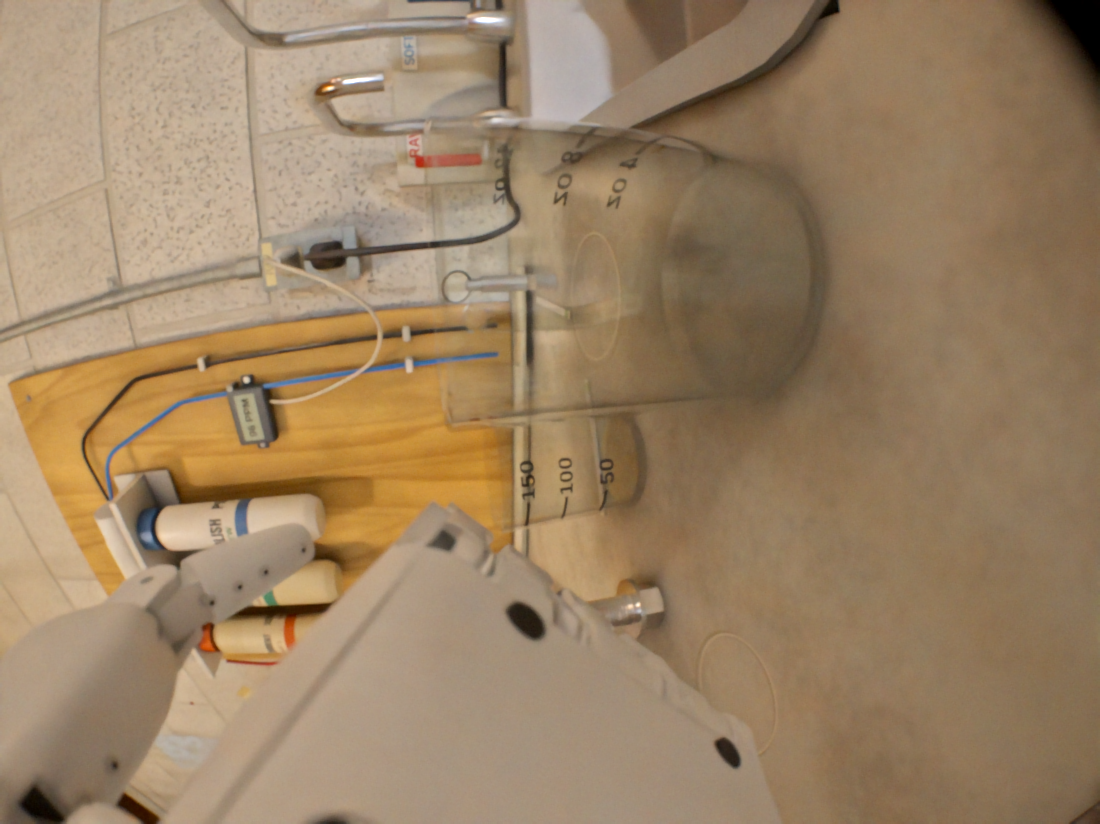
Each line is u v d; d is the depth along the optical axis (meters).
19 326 0.398
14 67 0.241
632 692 0.051
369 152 0.406
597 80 0.277
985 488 0.050
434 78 0.360
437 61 0.351
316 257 0.334
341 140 0.395
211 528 0.492
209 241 0.424
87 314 0.431
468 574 0.053
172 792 1.087
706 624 0.161
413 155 0.398
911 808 0.054
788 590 0.113
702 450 0.160
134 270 0.420
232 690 0.796
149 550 0.507
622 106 0.158
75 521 0.542
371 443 0.546
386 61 0.357
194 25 0.292
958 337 0.053
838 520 0.093
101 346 0.454
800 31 0.060
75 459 0.496
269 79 0.347
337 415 0.523
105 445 0.495
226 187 0.398
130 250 0.408
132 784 1.066
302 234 0.397
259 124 0.371
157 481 0.523
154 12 0.269
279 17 0.310
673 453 0.183
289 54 0.336
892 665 0.071
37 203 0.347
